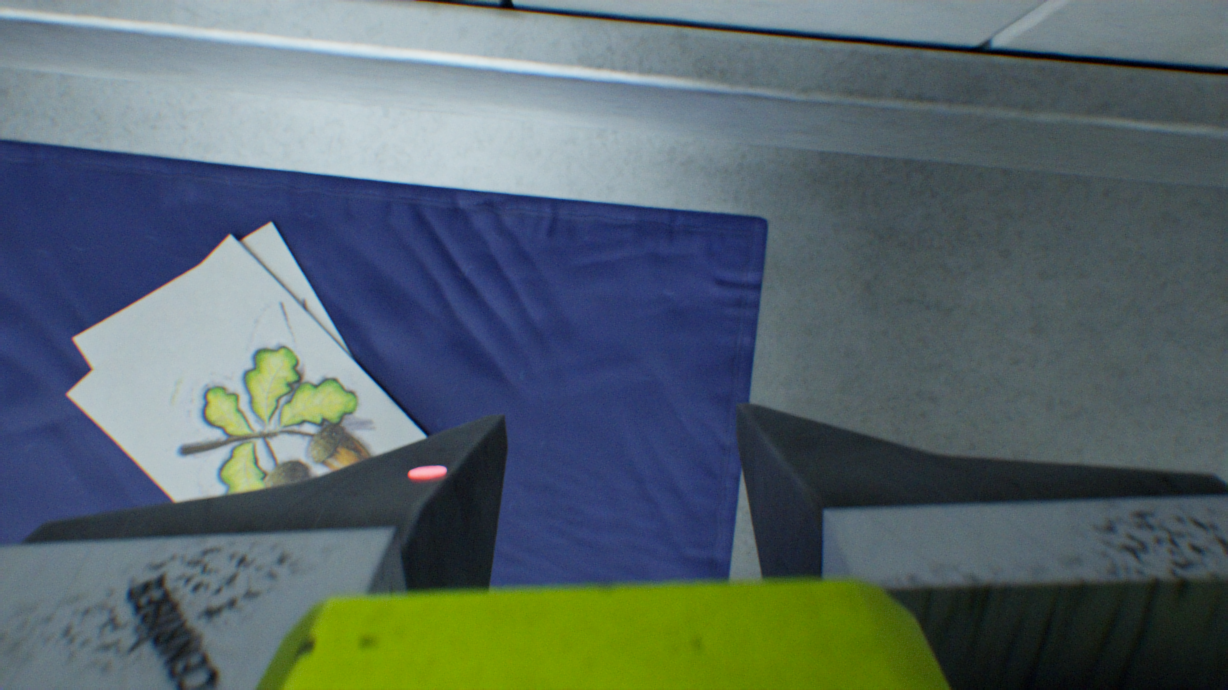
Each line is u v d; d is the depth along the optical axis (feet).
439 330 1.234
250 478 1.244
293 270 1.228
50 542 0.273
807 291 1.219
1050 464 0.290
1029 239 1.207
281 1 0.924
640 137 1.213
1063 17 0.812
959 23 0.853
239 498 0.302
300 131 1.226
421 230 1.227
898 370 1.222
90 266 1.243
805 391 1.228
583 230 1.220
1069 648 0.217
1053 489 0.265
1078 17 0.809
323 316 1.232
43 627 0.219
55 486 1.263
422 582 0.275
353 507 0.281
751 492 0.405
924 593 0.212
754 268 1.217
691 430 1.233
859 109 0.934
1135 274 1.206
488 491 0.398
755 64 0.914
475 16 0.919
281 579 0.231
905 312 1.217
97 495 1.262
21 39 1.028
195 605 0.223
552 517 1.246
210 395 1.239
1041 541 0.227
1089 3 0.773
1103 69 0.906
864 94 0.913
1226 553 0.218
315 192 1.228
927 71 0.910
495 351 1.234
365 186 1.225
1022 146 1.042
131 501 1.261
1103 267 1.206
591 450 1.238
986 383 1.220
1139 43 0.863
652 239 1.218
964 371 1.220
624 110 1.062
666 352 1.227
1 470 1.264
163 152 1.233
